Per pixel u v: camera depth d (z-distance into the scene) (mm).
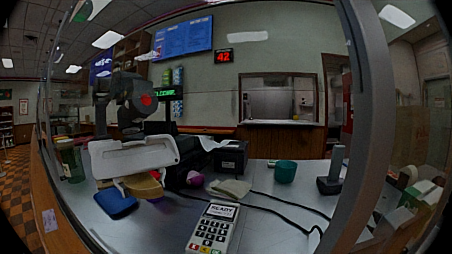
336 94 4045
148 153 269
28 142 2101
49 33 1086
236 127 2086
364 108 53
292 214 327
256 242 244
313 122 1725
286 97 5745
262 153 2013
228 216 292
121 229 232
